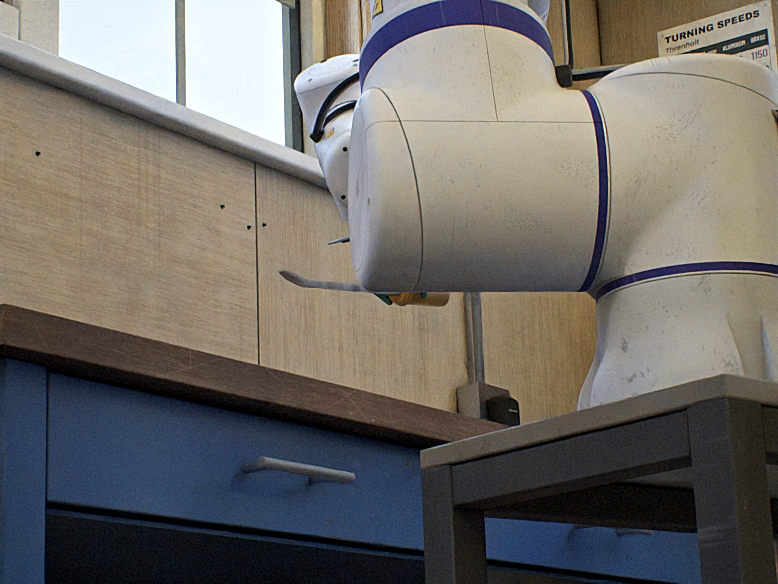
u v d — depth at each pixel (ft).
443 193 4.249
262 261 9.448
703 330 4.216
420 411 6.708
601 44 13.152
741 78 4.424
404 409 6.625
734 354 4.163
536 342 11.617
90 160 8.526
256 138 9.414
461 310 10.953
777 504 5.147
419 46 4.476
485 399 10.667
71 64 8.372
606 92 4.475
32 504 5.183
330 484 6.373
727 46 12.502
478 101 4.347
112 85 8.576
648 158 4.323
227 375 5.843
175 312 8.817
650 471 3.950
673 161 4.329
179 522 5.927
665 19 12.859
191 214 9.054
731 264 4.275
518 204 4.276
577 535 7.713
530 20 4.589
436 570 4.376
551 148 4.297
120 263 8.562
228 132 9.232
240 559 6.570
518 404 10.724
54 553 6.206
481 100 4.350
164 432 5.722
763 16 12.375
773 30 12.307
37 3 8.680
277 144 9.556
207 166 9.228
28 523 5.157
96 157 8.564
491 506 4.382
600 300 4.482
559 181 4.284
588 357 12.146
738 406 3.734
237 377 5.882
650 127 4.361
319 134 6.812
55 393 5.366
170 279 8.832
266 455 6.114
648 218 4.328
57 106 8.412
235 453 5.984
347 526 6.408
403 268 4.334
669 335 4.238
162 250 8.824
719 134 4.361
